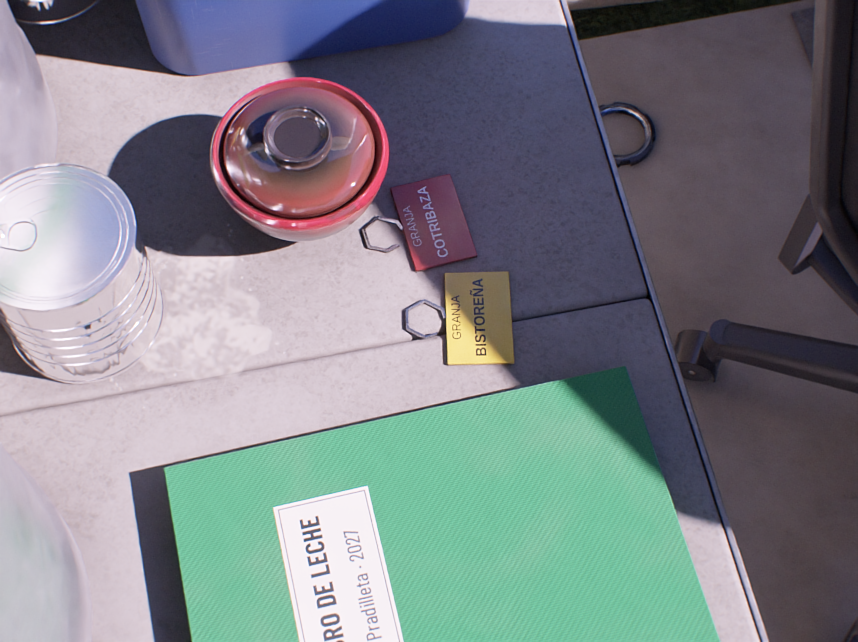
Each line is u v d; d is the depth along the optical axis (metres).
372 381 0.949
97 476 0.920
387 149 0.952
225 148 0.948
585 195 1.013
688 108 1.981
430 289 0.980
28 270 0.865
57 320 0.864
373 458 0.902
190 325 0.966
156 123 1.041
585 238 0.998
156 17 1.001
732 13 2.052
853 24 1.019
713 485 0.917
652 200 1.915
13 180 0.892
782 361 1.675
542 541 0.878
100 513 0.909
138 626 0.877
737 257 1.876
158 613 0.880
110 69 1.063
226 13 0.999
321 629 0.854
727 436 1.763
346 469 0.899
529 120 1.042
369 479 0.896
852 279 1.371
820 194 1.235
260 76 1.060
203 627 0.855
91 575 0.891
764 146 1.952
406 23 1.050
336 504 0.888
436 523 0.883
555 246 0.995
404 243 0.996
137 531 0.903
